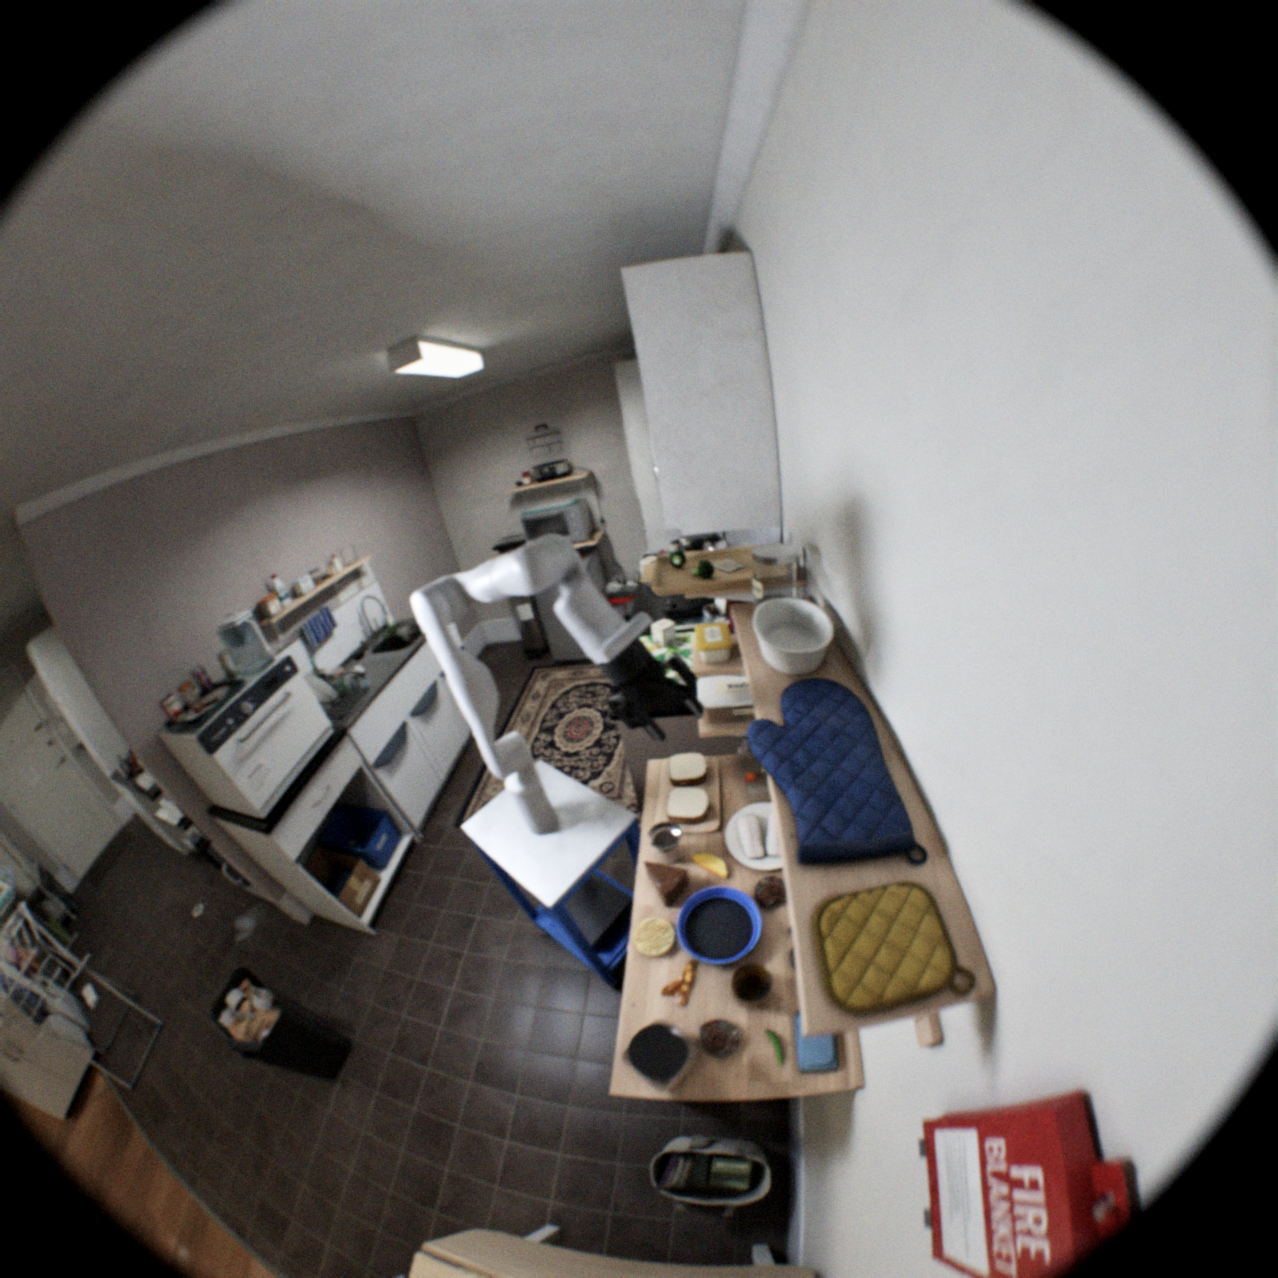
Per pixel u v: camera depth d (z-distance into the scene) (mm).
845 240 325
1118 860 122
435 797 2410
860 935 291
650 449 2542
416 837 2115
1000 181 97
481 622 4112
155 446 948
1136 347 77
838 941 294
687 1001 648
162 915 1543
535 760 2608
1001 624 257
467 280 950
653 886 895
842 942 292
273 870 1444
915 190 176
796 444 786
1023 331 153
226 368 782
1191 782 80
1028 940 186
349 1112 842
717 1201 503
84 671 790
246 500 1603
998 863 247
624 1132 851
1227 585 61
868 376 403
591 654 607
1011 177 88
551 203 627
